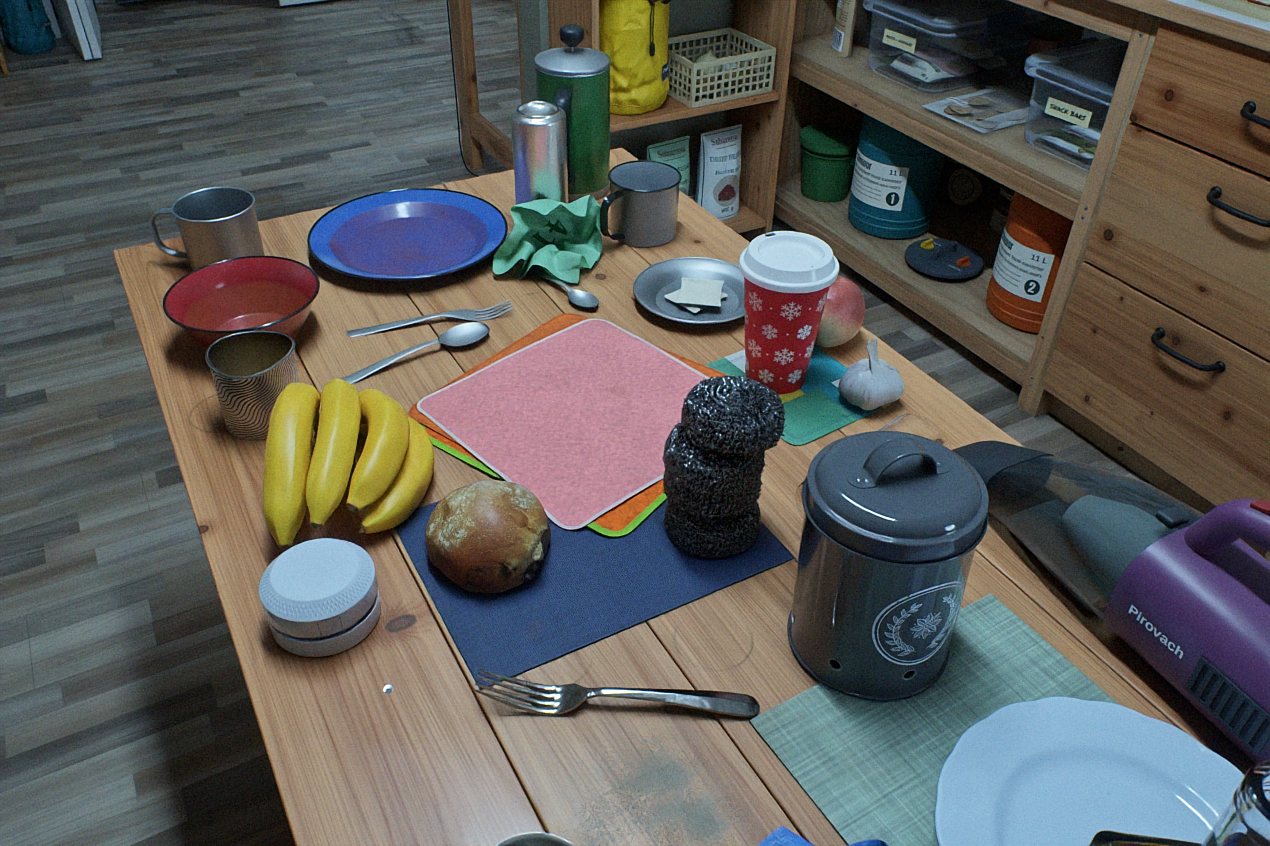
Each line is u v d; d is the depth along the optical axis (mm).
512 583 799
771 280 939
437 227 1306
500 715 718
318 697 727
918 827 653
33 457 2096
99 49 3997
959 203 2850
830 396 1029
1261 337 1730
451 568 794
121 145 3372
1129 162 1855
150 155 3313
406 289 1184
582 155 1332
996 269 2355
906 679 720
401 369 1055
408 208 1330
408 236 1285
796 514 890
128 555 1879
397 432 864
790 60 2665
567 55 1283
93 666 1677
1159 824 652
